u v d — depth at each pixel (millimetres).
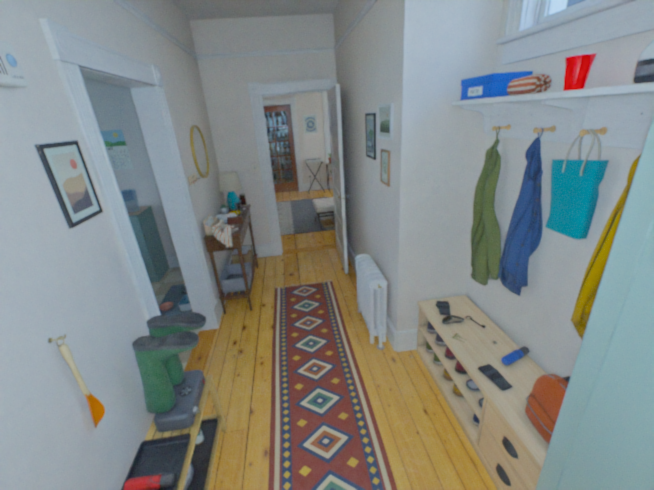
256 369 2407
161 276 3960
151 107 2168
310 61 3545
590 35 1206
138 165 3727
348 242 4116
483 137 1921
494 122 1801
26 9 1078
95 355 1225
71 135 1234
